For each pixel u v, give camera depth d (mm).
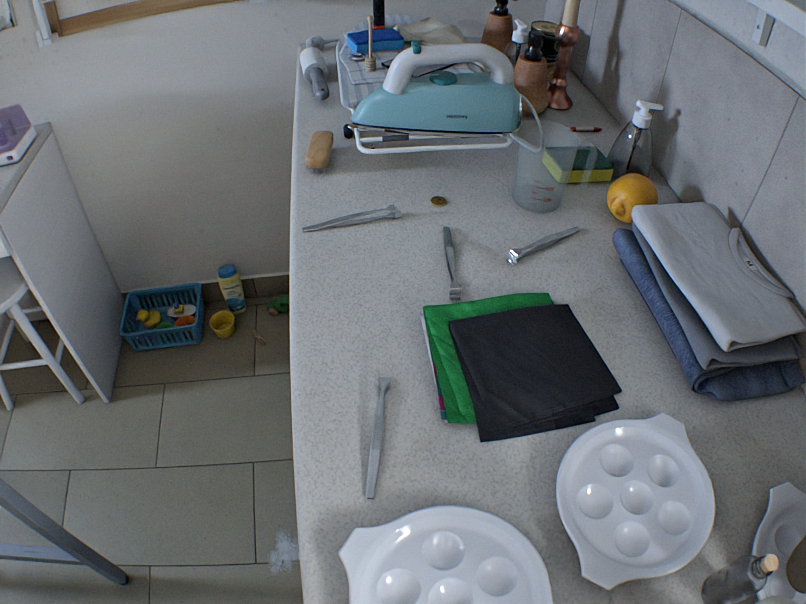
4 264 1361
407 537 469
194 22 1141
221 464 1474
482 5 1227
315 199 806
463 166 873
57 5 1003
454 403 565
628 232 710
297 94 1046
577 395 578
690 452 514
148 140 1366
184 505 1381
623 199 750
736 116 657
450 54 721
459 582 443
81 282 1452
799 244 576
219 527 1348
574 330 646
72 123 1264
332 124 957
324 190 821
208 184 1520
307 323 648
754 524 478
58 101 1202
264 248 1745
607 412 575
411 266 715
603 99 1051
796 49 514
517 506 504
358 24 1123
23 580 1168
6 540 1236
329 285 689
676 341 599
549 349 611
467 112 767
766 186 624
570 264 727
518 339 617
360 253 729
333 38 1249
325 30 1228
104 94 1227
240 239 1699
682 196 834
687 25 715
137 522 1334
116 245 1619
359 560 444
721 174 720
